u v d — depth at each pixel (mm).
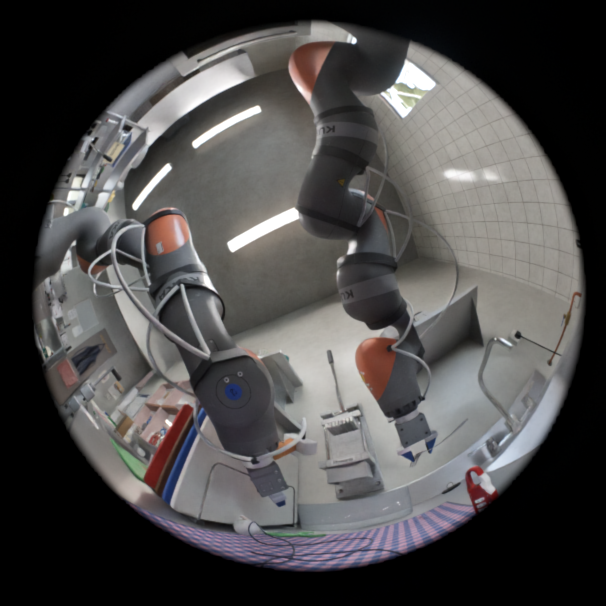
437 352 580
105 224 175
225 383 150
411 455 170
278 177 1697
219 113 1165
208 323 193
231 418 137
